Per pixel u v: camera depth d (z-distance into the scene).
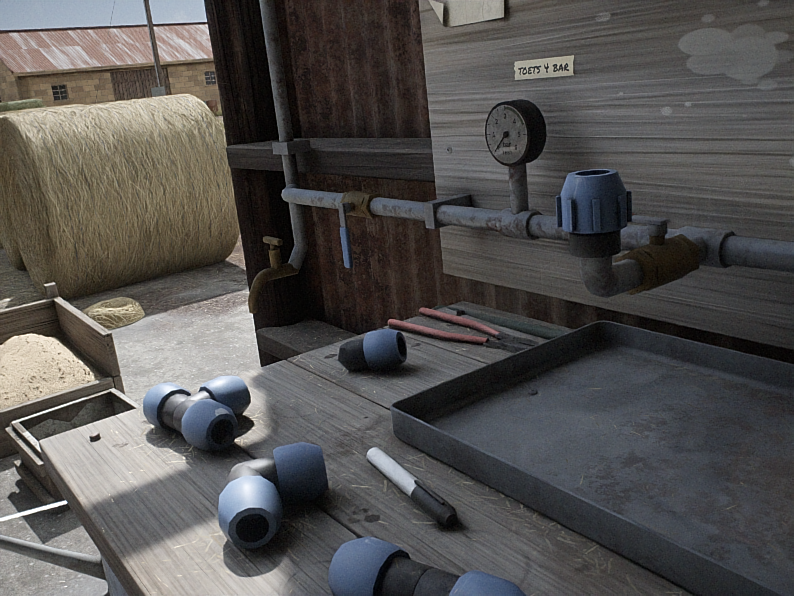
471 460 0.654
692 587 0.490
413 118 1.458
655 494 0.603
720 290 0.805
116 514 0.671
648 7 0.791
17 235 5.190
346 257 1.216
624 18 0.817
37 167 4.331
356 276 1.746
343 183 1.694
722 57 0.741
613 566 0.532
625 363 0.862
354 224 1.708
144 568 0.588
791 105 0.699
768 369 0.758
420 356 0.965
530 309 1.314
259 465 0.640
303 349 1.722
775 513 0.562
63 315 3.357
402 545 0.582
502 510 0.613
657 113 0.813
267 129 1.786
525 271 1.036
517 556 0.554
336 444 0.756
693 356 0.826
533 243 1.011
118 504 0.687
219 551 0.600
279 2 1.750
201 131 4.934
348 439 0.763
